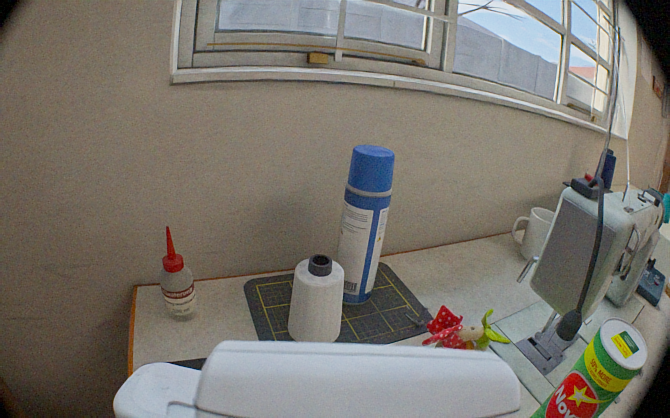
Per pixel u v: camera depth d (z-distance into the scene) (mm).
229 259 519
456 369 55
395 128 514
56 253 403
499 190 669
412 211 603
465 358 60
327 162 502
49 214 375
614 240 256
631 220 259
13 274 378
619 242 252
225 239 501
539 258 369
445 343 347
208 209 470
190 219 467
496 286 536
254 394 50
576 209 305
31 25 246
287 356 57
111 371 537
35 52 270
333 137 487
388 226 599
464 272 572
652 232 391
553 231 340
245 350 59
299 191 508
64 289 431
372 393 51
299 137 469
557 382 330
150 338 378
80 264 427
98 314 475
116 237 434
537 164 686
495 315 468
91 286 449
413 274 560
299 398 50
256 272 547
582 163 778
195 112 403
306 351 60
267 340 404
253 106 427
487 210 682
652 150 1118
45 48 275
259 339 404
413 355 60
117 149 383
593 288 283
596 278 279
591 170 822
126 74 345
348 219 426
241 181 469
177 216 457
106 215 415
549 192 758
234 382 51
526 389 332
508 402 51
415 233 631
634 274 416
